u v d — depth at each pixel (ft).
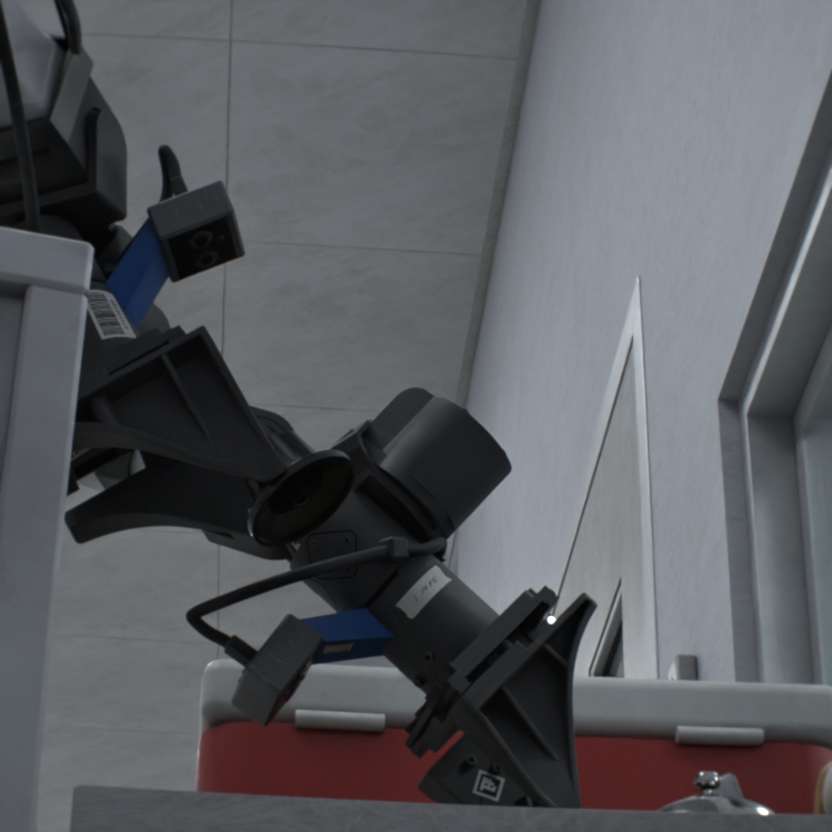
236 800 2.751
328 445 16.922
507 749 3.630
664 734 4.956
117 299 3.707
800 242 6.315
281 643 3.704
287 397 16.374
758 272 6.562
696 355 7.487
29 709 1.636
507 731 3.685
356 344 15.787
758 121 6.649
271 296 15.311
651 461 8.271
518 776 3.639
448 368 16.026
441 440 3.884
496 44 13.119
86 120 3.798
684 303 7.760
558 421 11.041
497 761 3.656
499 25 12.977
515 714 3.681
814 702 5.009
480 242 14.769
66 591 18.977
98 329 3.617
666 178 8.249
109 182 3.790
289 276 15.114
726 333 6.998
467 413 3.899
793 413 6.934
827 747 4.995
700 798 3.095
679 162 7.987
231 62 13.289
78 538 3.707
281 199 14.405
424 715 3.728
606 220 9.748
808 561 6.622
